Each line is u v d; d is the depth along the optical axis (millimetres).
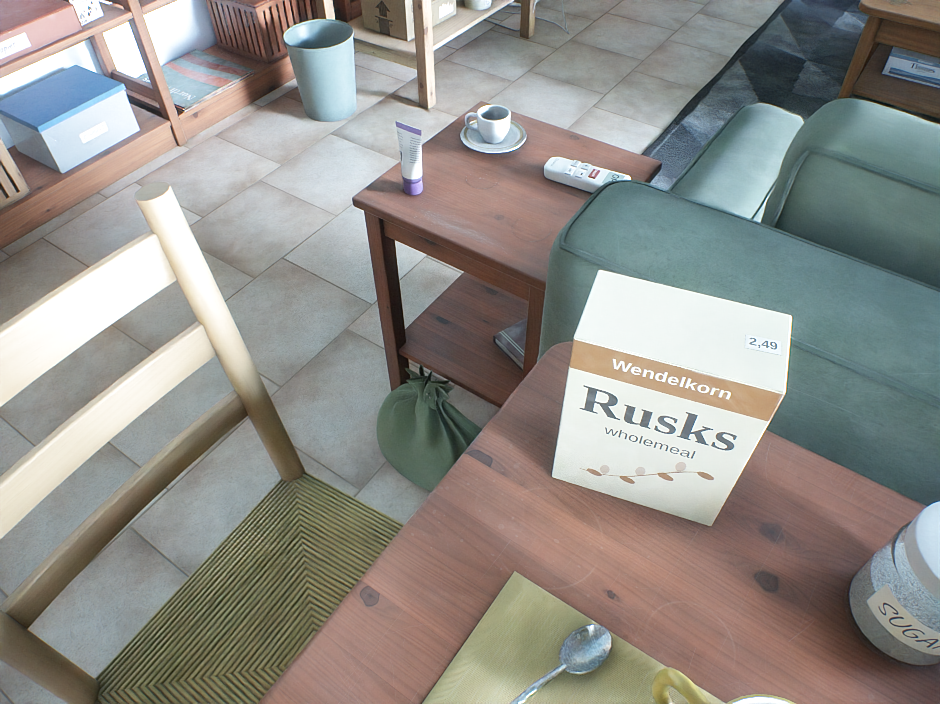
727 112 2375
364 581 501
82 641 1200
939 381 571
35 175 2001
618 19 2910
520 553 515
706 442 457
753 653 464
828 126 685
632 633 474
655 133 2297
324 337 1687
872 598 445
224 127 2353
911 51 2210
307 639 763
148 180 2147
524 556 513
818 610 482
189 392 1576
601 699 443
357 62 2664
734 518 532
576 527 529
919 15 1931
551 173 1148
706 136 2271
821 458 567
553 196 1130
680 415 447
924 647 424
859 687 447
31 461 598
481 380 1351
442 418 1231
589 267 700
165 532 1341
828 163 687
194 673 736
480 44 2757
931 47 1980
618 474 521
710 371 411
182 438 741
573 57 2673
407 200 1127
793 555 511
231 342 728
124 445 1479
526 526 530
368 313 1741
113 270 605
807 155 696
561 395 615
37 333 569
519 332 1404
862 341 599
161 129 2183
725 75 2557
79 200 2062
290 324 1718
